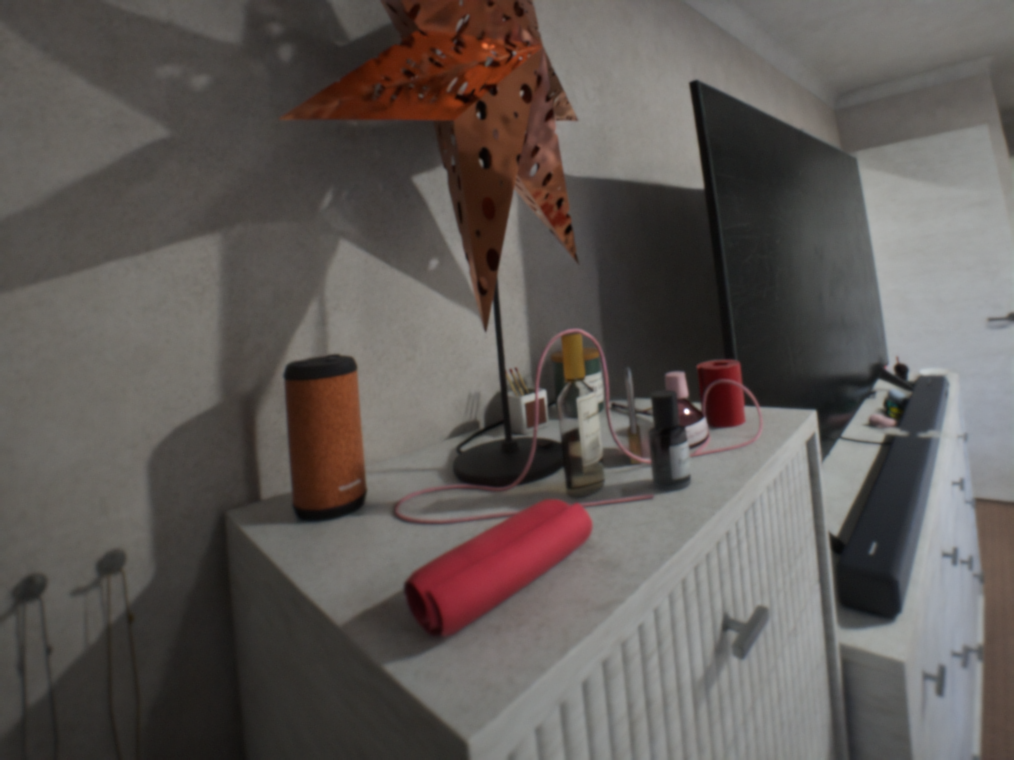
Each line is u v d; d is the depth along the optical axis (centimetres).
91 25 48.7
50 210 43.8
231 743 44.2
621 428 69.9
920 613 67.9
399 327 70.8
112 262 47.0
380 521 46.0
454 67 52.3
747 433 61.6
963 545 136.9
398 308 71.3
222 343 53.4
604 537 40.6
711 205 88.1
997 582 179.1
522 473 50.5
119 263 47.4
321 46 69.6
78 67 47.3
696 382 128.8
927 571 76.7
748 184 100.7
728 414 65.0
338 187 68.0
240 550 44.9
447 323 77.0
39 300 41.9
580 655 27.7
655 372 115.8
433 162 80.9
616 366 105.5
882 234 289.5
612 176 117.2
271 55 63.8
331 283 64.7
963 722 99.8
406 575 36.5
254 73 61.8
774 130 120.5
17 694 34.3
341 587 35.0
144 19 52.8
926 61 265.8
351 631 29.9
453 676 25.8
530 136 69.5
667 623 36.4
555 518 37.1
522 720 23.8
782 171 119.3
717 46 183.0
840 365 131.2
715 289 145.8
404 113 50.0
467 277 81.6
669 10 157.9
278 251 60.3
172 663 42.7
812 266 125.0
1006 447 236.5
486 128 60.2
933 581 87.7
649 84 138.5
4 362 39.1
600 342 103.2
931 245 270.9
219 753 43.3
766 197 107.4
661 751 32.9
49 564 38.1
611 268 110.5
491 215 63.0
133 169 49.9
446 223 80.6
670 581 35.6
